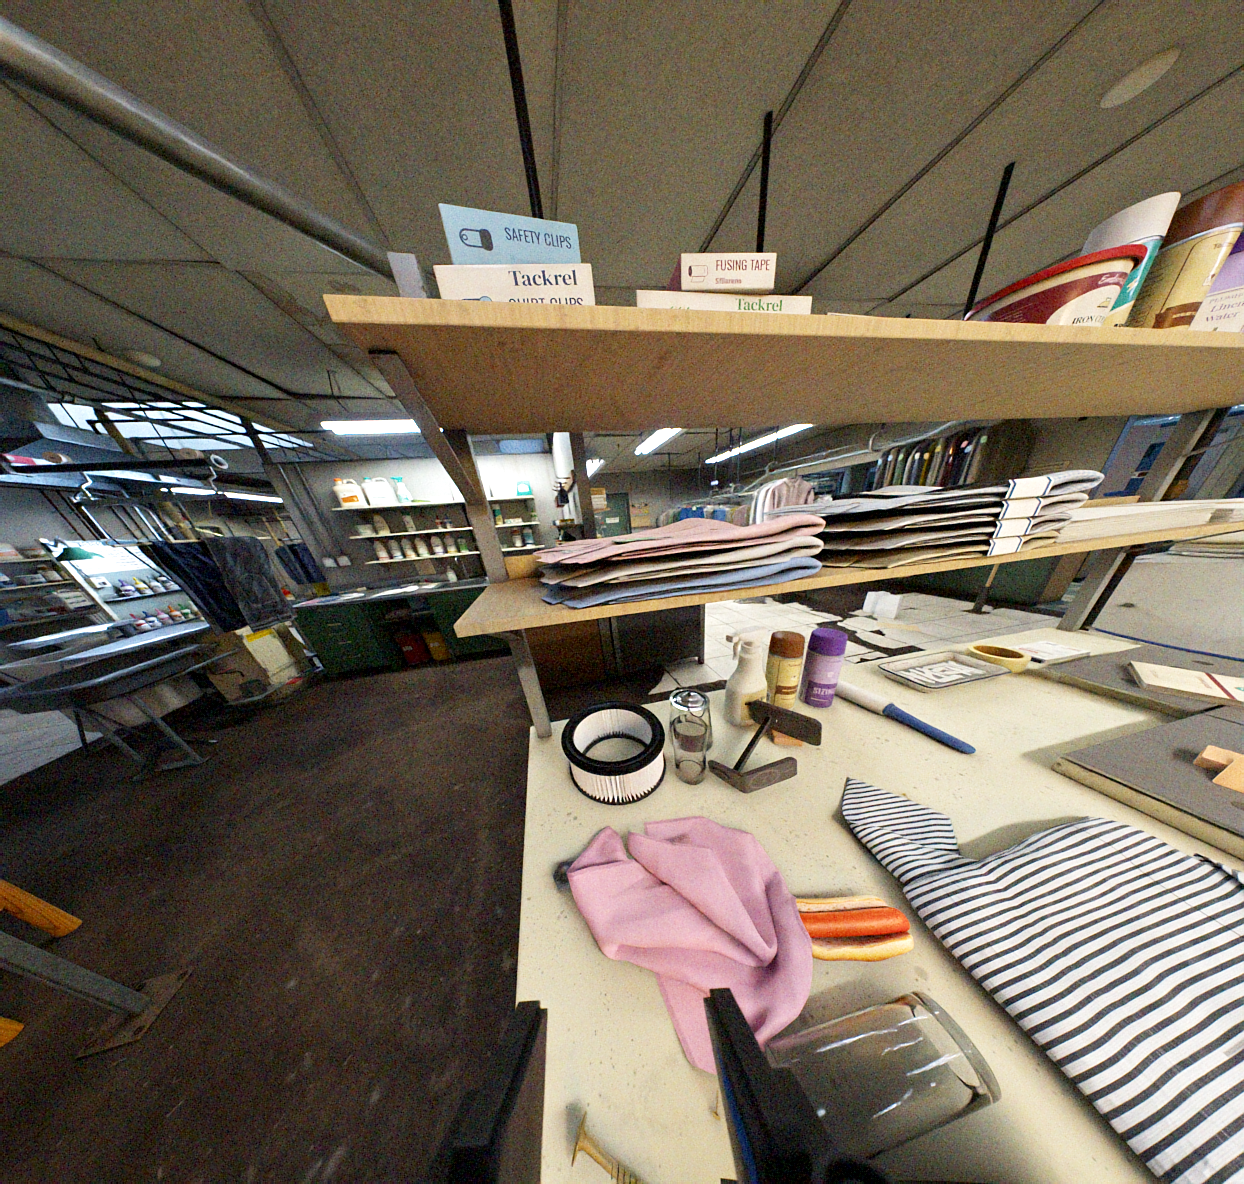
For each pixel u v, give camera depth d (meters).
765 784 0.468
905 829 0.397
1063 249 1.320
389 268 0.365
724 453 4.587
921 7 0.632
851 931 0.293
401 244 1.061
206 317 1.303
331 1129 0.590
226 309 1.270
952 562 0.378
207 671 1.904
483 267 0.236
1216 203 0.359
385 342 0.208
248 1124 0.603
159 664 1.551
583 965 0.302
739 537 0.297
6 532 2.992
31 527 3.145
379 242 1.052
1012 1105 0.216
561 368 0.262
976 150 0.905
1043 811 0.409
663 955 0.297
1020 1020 0.239
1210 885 0.313
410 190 0.886
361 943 0.860
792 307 0.297
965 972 0.278
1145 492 0.742
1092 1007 0.239
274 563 5.829
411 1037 0.691
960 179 0.981
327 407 2.273
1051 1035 0.228
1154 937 0.280
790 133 0.830
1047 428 2.573
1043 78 0.763
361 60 0.636
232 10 0.573
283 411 2.248
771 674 0.637
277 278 1.158
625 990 0.284
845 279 1.384
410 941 0.856
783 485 2.706
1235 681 0.554
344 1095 0.626
